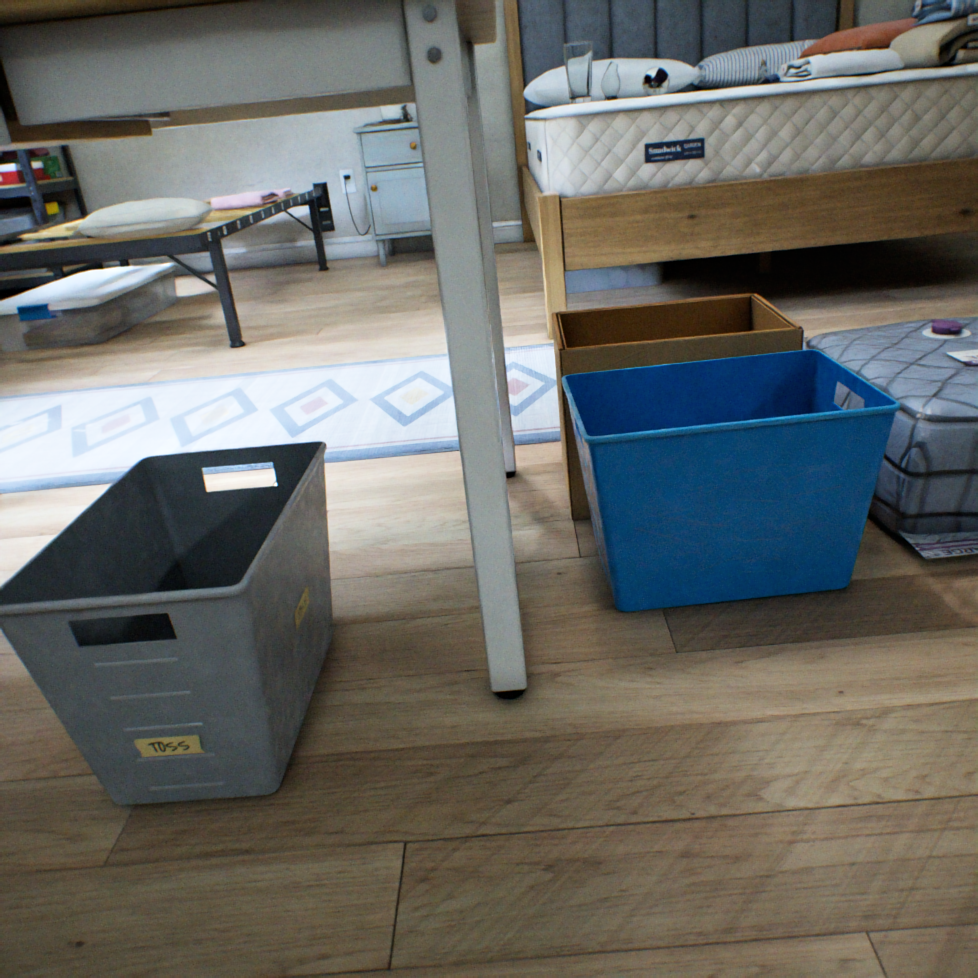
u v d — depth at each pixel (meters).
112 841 0.816
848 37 2.826
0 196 3.834
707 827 0.765
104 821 0.842
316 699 0.992
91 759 0.821
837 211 2.321
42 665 0.761
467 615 1.129
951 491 1.129
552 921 0.692
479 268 0.763
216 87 0.709
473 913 0.706
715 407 1.225
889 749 0.832
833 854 0.726
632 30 3.964
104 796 0.875
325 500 1.048
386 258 4.297
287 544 0.871
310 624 0.979
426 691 0.987
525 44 3.986
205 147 4.202
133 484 1.011
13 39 0.693
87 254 2.464
